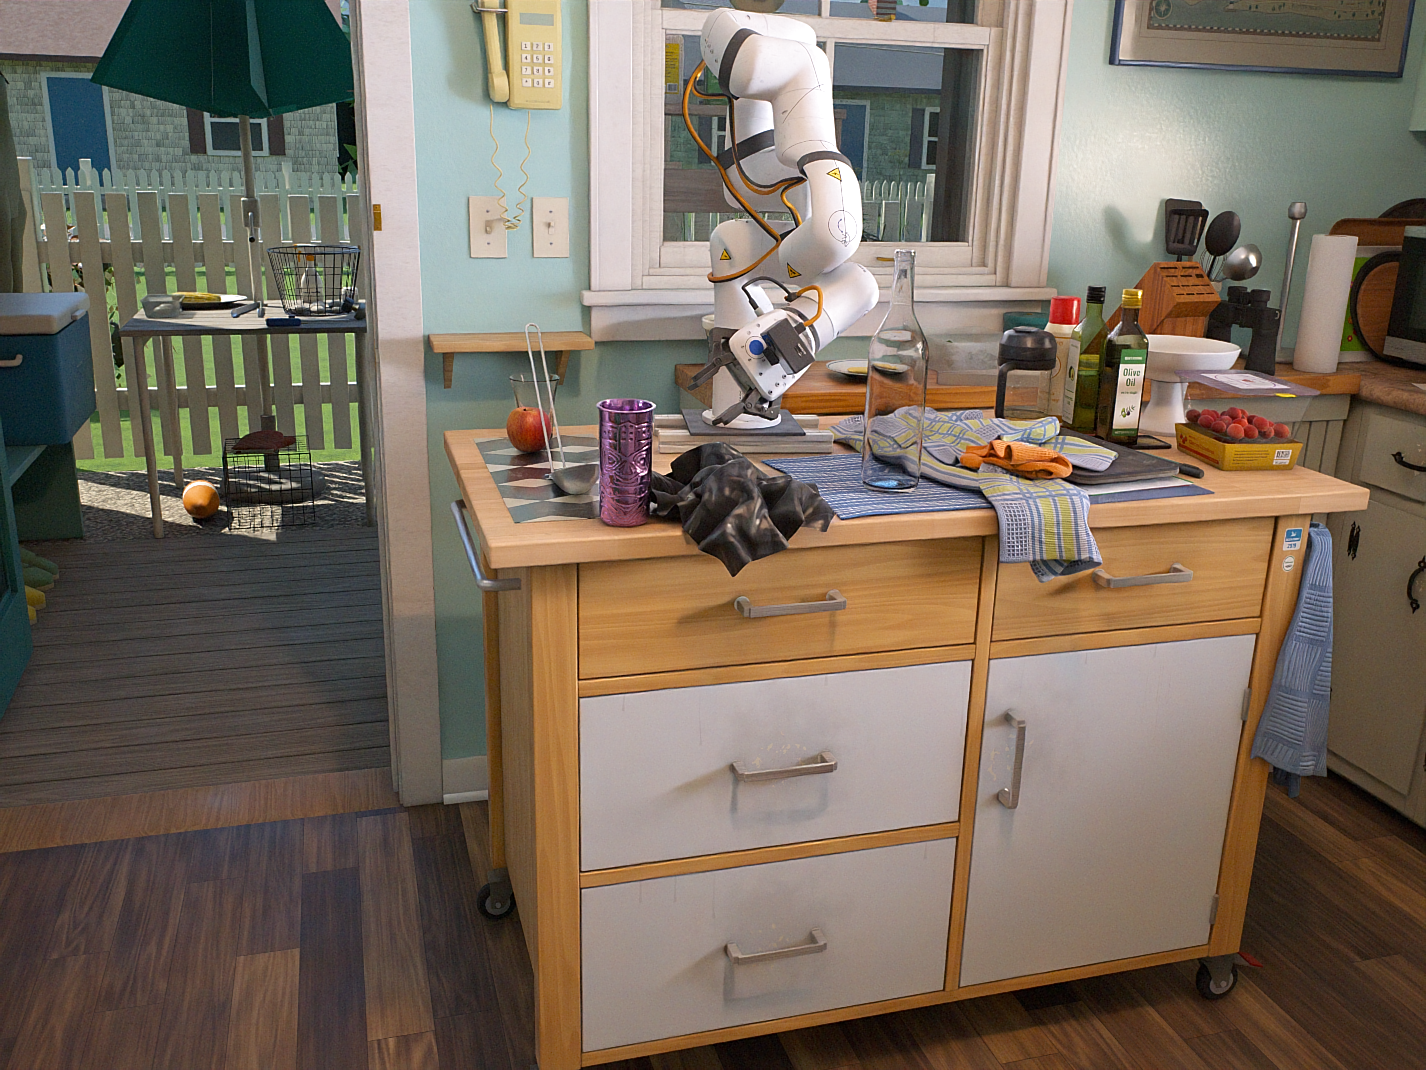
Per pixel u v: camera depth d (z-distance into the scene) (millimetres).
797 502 1582
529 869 1943
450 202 2397
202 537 4477
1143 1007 2127
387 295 2398
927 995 1943
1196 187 2830
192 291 5224
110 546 4357
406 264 2392
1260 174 2865
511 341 2382
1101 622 1834
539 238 2457
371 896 2386
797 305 1704
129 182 12703
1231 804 2006
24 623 3349
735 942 1813
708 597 1648
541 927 1714
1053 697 1848
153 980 2135
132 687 3257
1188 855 2011
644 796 1705
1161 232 2837
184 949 2218
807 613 1695
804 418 2110
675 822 1730
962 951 1939
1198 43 2714
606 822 1701
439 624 2628
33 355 3745
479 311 2470
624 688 1649
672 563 1620
